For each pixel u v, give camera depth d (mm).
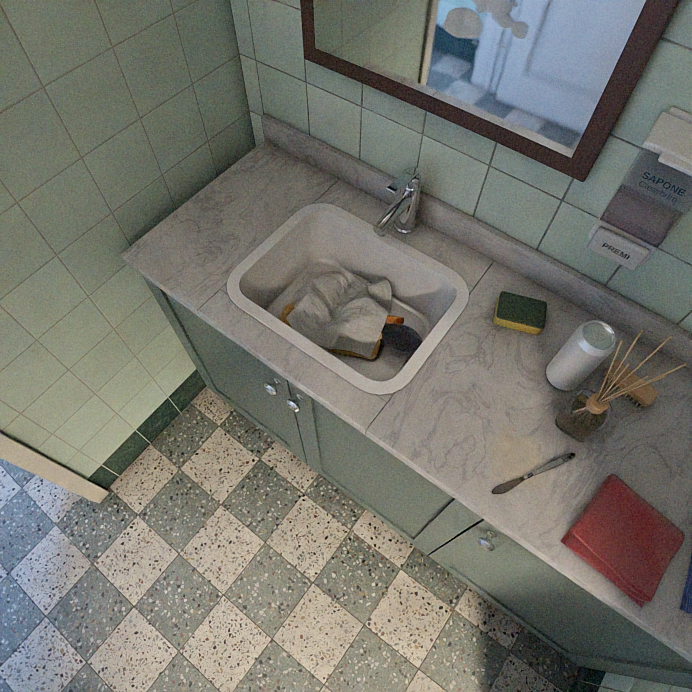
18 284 939
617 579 715
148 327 1352
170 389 1620
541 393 881
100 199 994
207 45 1000
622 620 820
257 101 1169
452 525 1019
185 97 1029
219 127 1161
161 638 1403
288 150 1200
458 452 826
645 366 909
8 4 666
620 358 918
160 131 1025
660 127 608
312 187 1145
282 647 1396
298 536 1553
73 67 799
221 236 1068
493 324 955
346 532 1560
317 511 1593
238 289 991
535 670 1363
